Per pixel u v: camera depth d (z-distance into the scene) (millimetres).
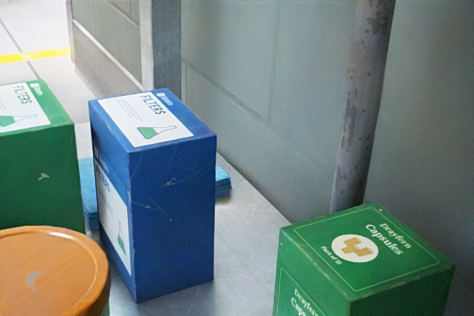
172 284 510
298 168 657
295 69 622
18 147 460
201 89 841
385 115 515
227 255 562
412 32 468
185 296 512
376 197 548
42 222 499
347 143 441
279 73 652
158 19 736
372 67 410
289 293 416
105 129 475
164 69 770
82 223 517
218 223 605
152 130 464
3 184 468
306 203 657
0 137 450
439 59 449
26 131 458
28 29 1704
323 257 384
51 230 316
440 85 454
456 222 467
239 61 726
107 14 1158
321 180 622
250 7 677
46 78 1396
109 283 291
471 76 426
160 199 465
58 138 472
